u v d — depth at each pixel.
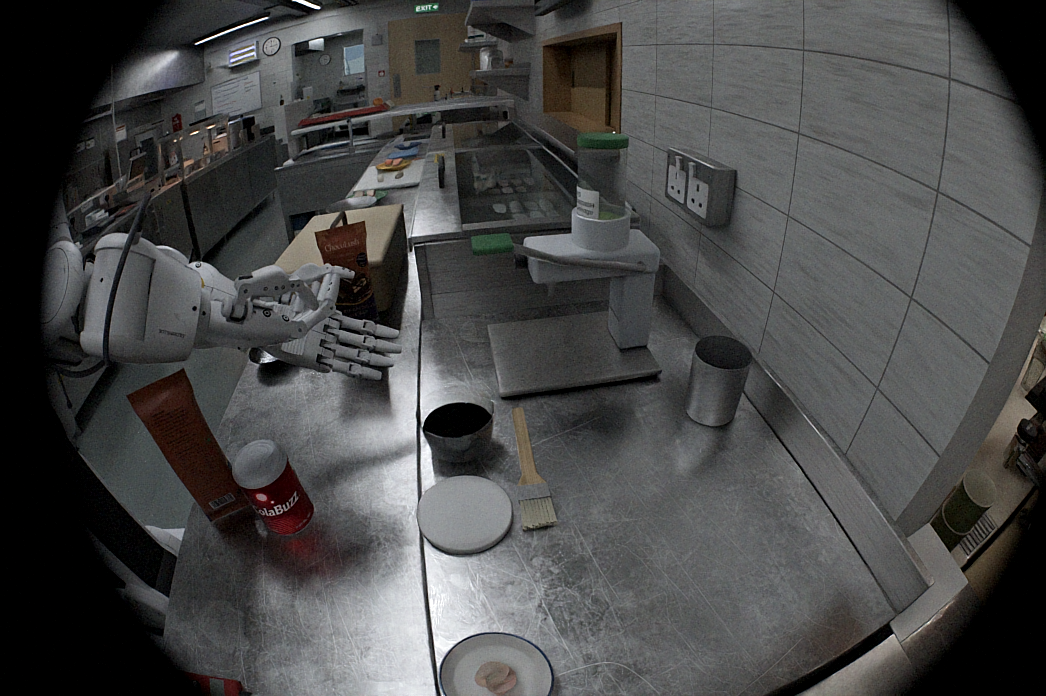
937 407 0.293
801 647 0.291
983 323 0.239
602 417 0.577
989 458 0.568
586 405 0.597
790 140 0.453
